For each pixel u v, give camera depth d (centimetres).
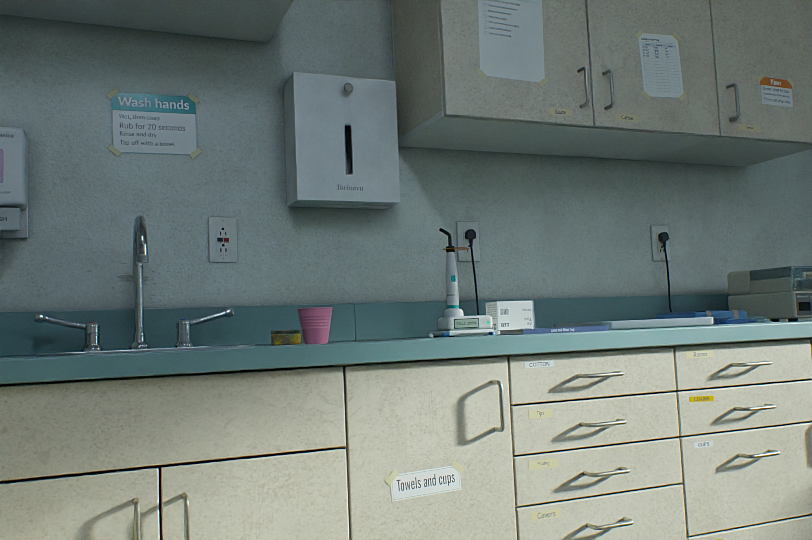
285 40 208.2
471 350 156.0
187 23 191.3
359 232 211.1
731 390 184.1
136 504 128.3
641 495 171.3
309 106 197.8
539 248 232.9
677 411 178.1
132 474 131.5
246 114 202.1
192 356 135.0
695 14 223.5
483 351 157.1
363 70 216.2
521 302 202.1
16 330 174.9
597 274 240.2
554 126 203.8
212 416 137.5
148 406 133.5
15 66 181.9
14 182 170.8
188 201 194.3
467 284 222.4
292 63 208.3
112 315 183.0
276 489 140.6
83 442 129.0
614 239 243.9
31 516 125.1
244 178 200.3
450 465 154.3
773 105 232.1
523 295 229.2
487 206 227.4
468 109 191.3
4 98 180.3
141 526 131.3
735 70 227.4
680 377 178.6
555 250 235.0
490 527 156.3
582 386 168.0
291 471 141.9
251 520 138.4
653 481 172.9
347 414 147.2
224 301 195.3
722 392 183.0
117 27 191.6
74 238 183.2
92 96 187.8
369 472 147.7
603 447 168.8
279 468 141.2
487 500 156.7
